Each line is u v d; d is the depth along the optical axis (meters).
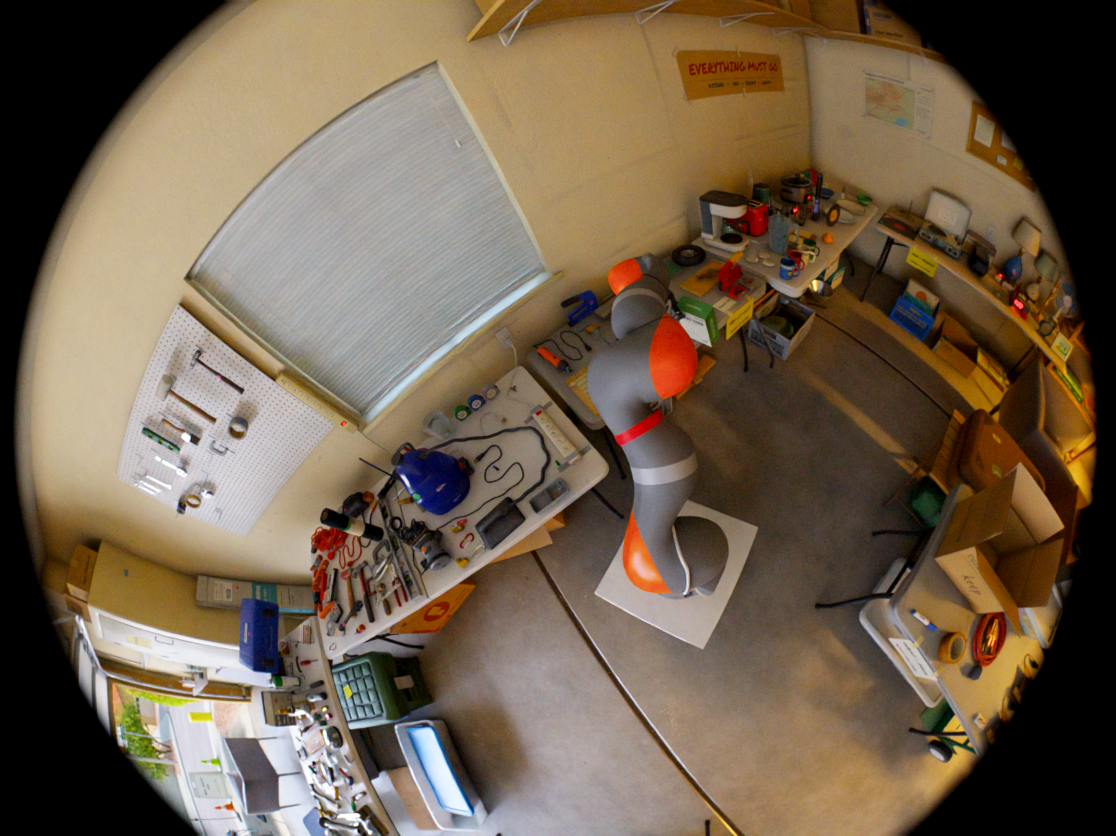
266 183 0.518
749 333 1.873
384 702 1.111
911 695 0.457
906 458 1.074
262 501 1.185
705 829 0.517
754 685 0.955
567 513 1.817
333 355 1.094
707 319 0.927
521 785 0.986
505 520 1.083
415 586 1.077
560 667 1.356
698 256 1.390
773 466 1.466
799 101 1.021
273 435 1.052
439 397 1.501
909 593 0.437
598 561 1.603
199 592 1.009
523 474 1.183
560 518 1.744
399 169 0.770
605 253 1.423
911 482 1.005
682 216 1.464
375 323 1.125
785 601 1.109
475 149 0.841
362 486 1.574
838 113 0.921
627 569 0.607
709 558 0.528
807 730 0.688
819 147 1.340
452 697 1.413
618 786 0.867
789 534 1.261
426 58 0.475
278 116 0.372
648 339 0.511
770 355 1.682
